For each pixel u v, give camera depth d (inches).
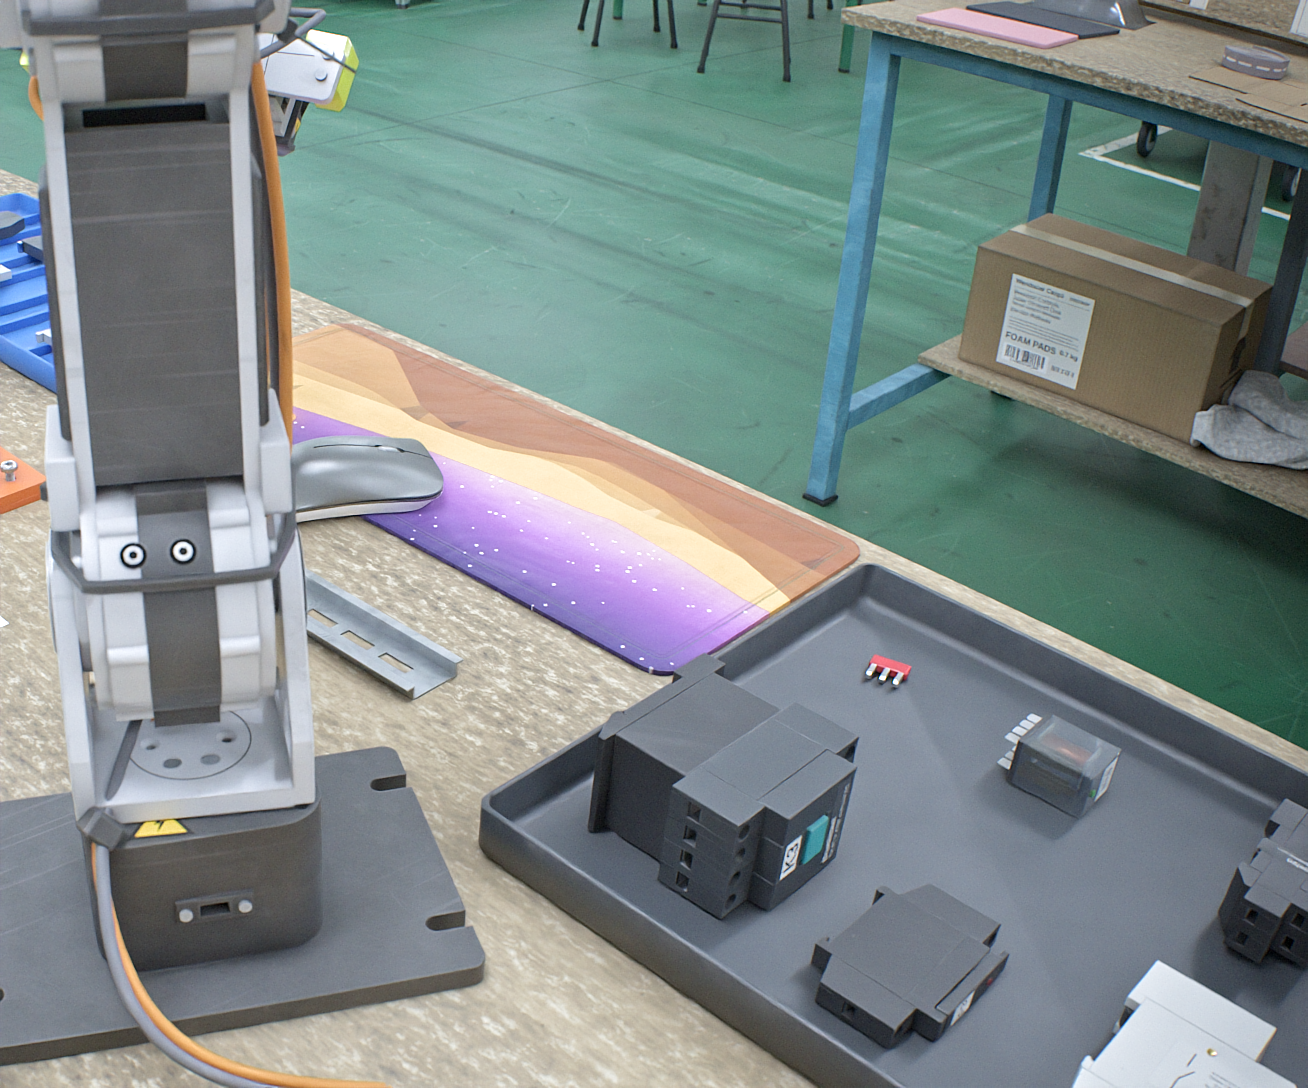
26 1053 19.35
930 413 109.46
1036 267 93.95
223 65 15.34
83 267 16.91
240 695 19.16
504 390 36.67
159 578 17.88
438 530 30.96
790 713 22.65
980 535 94.21
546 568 29.71
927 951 20.24
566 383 113.20
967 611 26.94
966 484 100.05
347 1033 19.93
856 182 86.75
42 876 21.96
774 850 21.02
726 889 21.14
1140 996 18.91
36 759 24.88
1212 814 23.12
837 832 22.09
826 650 27.28
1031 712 25.60
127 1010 19.77
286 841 19.72
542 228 143.38
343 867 22.16
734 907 21.61
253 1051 19.67
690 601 28.69
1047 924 21.18
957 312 126.87
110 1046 19.62
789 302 127.88
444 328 122.15
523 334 121.15
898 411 109.66
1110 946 20.73
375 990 20.22
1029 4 85.85
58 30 14.45
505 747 25.15
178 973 20.36
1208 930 20.88
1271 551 92.63
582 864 22.55
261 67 18.07
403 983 20.28
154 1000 19.93
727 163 163.31
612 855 22.71
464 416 35.45
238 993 20.05
